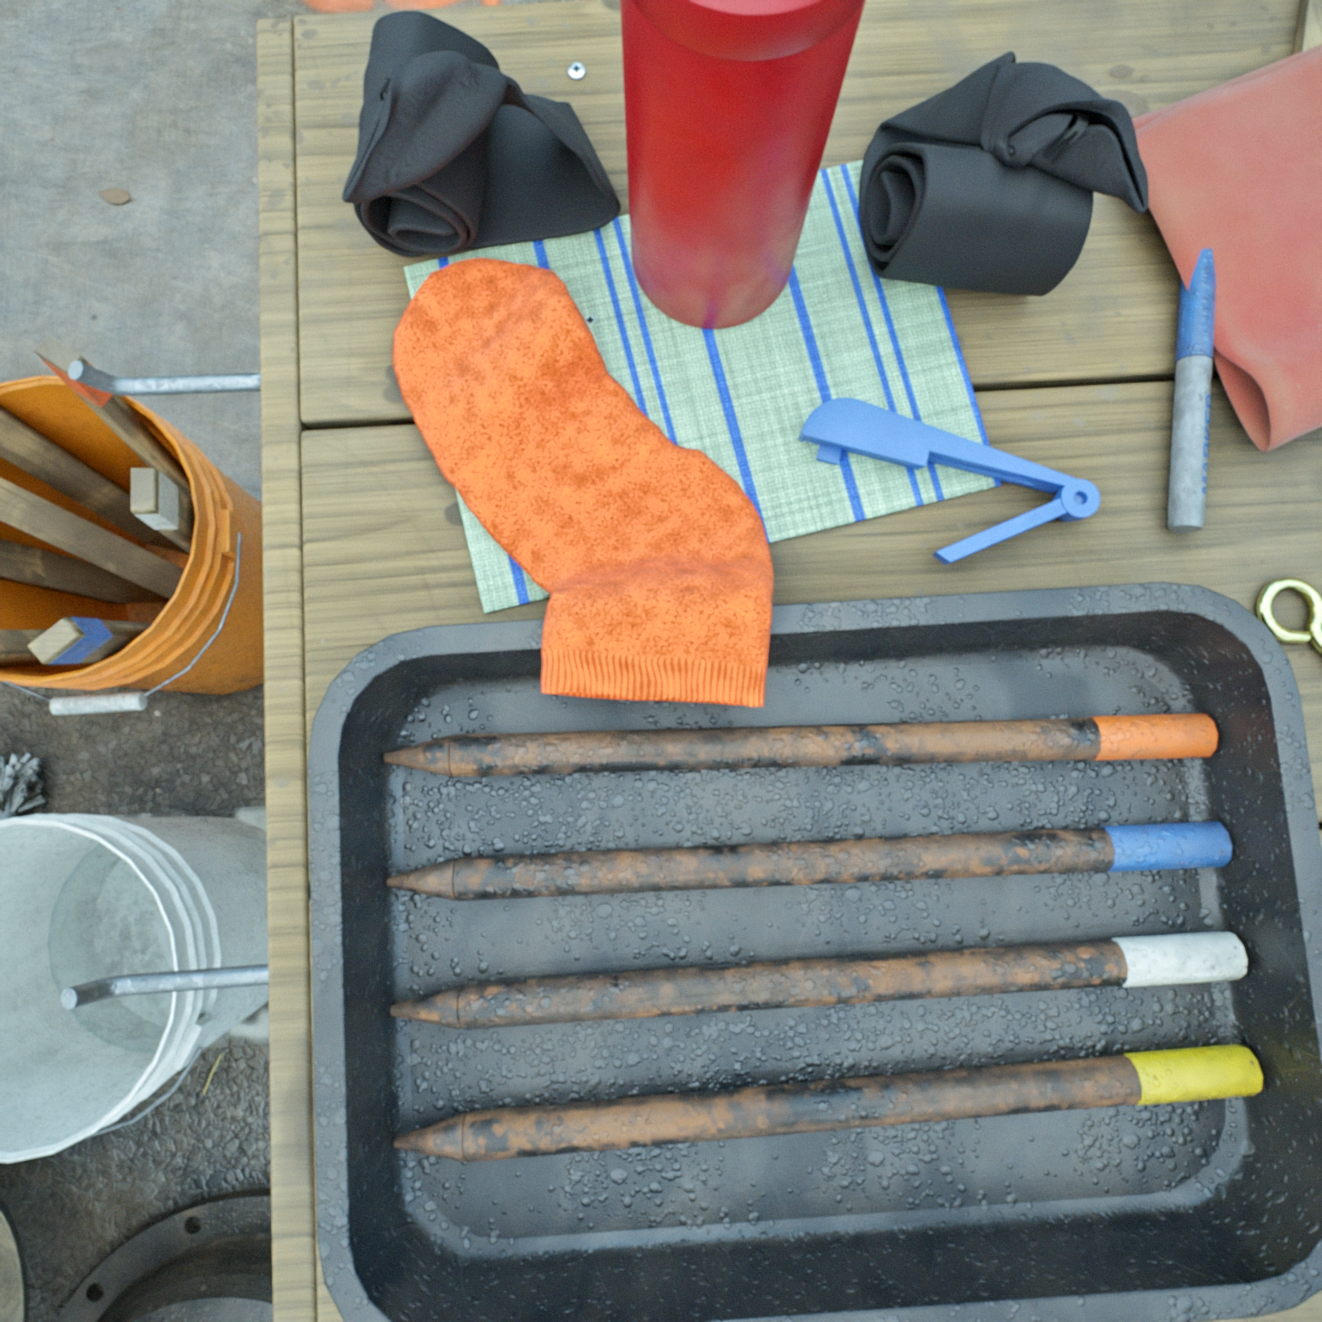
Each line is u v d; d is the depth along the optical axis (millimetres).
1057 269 399
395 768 404
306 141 443
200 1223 1138
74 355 789
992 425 431
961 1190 388
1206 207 425
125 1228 1137
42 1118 872
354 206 398
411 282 434
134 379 468
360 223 439
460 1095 390
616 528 411
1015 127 365
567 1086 391
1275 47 454
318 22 451
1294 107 438
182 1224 1118
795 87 282
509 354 403
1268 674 368
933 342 433
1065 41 453
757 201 335
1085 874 403
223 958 917
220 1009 935
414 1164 387
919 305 435
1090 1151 390
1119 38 454
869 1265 365
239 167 1295
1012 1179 389
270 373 431
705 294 399
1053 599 371
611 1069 392
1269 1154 378
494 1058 392
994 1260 364
